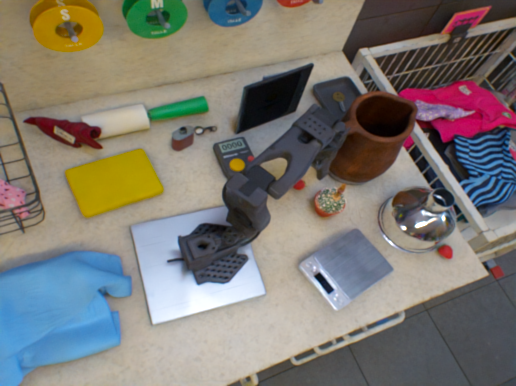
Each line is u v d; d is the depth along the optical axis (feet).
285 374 4.931
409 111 2.738
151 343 2.428
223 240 2.466
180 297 2.512
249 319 2.567
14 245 2.534
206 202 2.840
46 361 2.209
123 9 2.395
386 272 2.761
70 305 2.310
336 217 2.949
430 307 5.555
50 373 2.292
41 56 2.579
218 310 2.560
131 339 2.420
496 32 4.481
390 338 5.301
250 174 2.021
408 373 5.161
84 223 2.653
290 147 2.123
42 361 2.211
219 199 2.864
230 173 2.873
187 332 2.482
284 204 2.927
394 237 2.892
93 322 2.373
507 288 5.850
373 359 5.162
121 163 2.783
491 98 4.269
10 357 2.136
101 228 2.656
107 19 2.521
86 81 2.876
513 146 4.100
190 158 2.960
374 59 3.834
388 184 3.134
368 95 2.713
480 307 5.669
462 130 3.962
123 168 2.771
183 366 2.405
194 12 2.705
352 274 2.717
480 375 5.294
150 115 2.947
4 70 2.572
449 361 5.303
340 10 3.191
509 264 6.012
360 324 2.663
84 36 2.359
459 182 3.911
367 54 3.659
